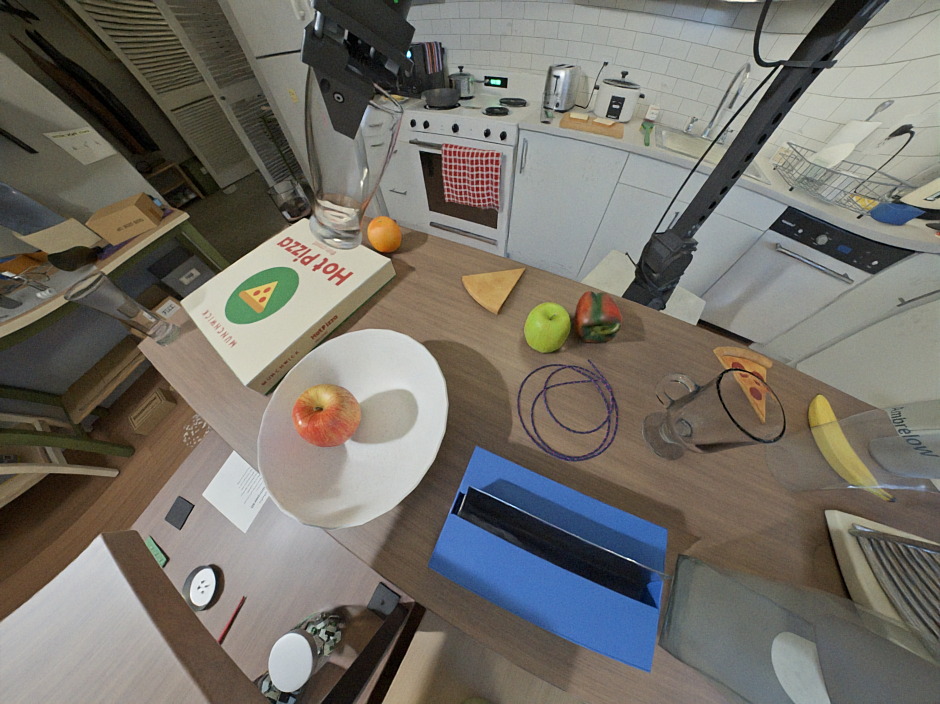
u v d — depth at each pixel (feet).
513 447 1.046
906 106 2.470
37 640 0.308
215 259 4.068
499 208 4.739
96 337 3.731
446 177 4.661
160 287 4.194
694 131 3.836
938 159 2.622
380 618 1.096
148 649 0.303
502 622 0.741
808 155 3.149
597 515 0.771
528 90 4.441
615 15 3.161
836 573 0.724
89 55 5.671
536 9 3.518
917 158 2.661
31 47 5.195
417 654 0.982
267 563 1.198
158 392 4.102
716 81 3.171
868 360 2.914
